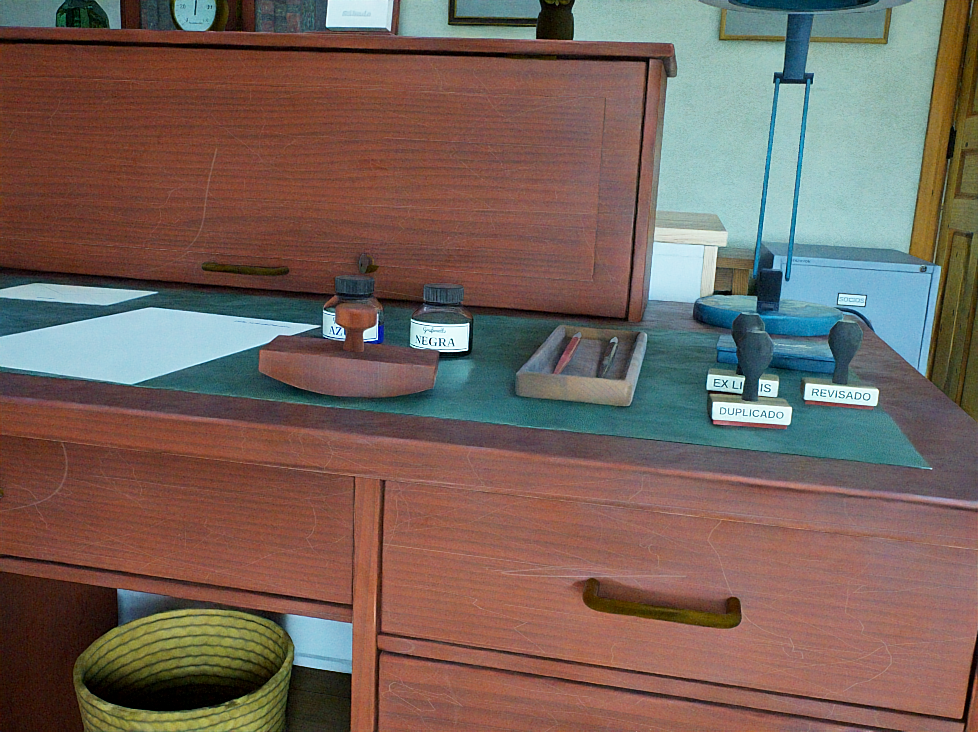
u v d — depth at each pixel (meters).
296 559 0.666
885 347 1.030
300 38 1.117
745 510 0.563
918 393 0.810
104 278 1.252
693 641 0.607
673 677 0.620
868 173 3.299
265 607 0.679
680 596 0.603
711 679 0.610
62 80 1.201
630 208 1.090
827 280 2.795
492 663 0.642
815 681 0.596
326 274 1.182
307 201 1.166
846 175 3.315
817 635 0.590
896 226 3.315
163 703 1.342
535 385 0.720
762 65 3.300
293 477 0.654
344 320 0.703
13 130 1.228
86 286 1.169
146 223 1.216
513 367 0.828
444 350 0.847
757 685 0.604
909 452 0.627
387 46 1.099
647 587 0.606
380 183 1.143
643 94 1.063
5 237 1.262
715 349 0.962
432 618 0.642
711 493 0.565
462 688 0.648
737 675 0.606
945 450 0.639
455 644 0.648
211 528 0.675
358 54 1.119
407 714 0.661
